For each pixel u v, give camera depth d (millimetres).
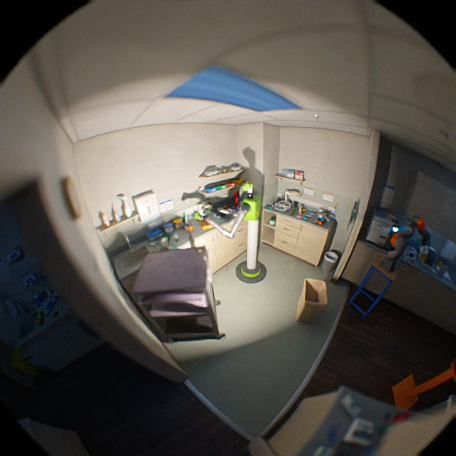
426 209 1061
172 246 1920
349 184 2107
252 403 1080
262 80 596
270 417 921
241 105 1161
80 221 737
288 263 2901
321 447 248
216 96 882
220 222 2414
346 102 647
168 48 238
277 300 2228
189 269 1342
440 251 1103
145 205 1804
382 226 1560
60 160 458
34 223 220
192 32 176
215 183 2684
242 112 1459
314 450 253
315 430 376
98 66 174
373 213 1779
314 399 777
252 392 1188
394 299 1644
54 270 307
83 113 469
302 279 2537
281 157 2763
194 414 964
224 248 2620
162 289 1150
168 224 2160
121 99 545
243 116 1681
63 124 431
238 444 676
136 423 727
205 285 1183
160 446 554
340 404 465
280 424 835
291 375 1303
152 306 1429
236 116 1663
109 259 1624
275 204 2858
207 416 955
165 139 1725
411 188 1226
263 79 583
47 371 676
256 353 1585
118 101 555
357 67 228
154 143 1646
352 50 144
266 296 2306
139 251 1916
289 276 2621
